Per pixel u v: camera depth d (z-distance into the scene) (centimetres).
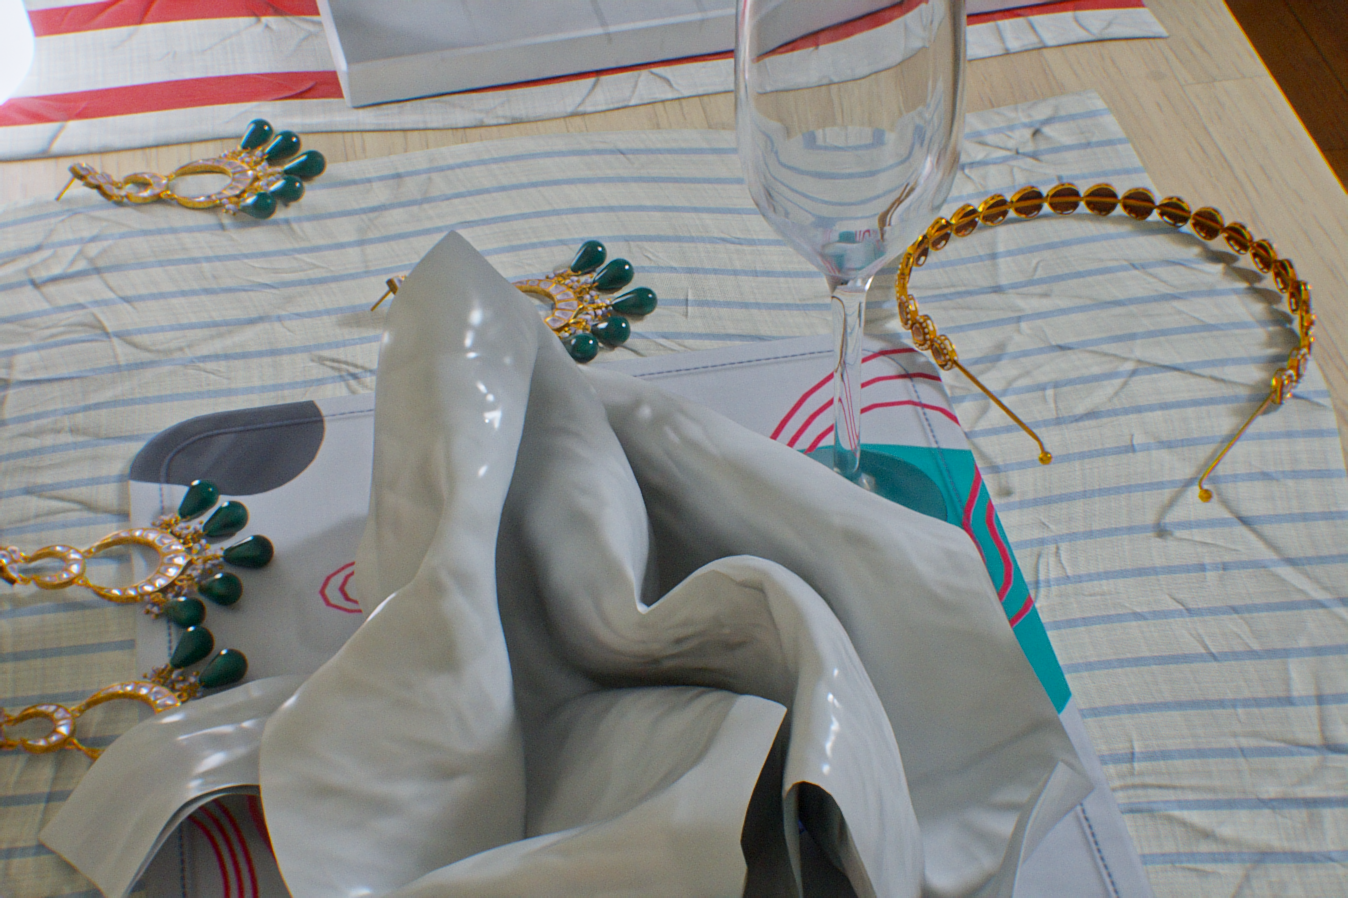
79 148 99.5
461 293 72.8
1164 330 89.5
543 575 74.9
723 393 87.2
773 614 68.3
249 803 74.2
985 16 104.8
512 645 76.8
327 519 83.0
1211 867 71.9
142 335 90.9
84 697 77.9
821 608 67.7
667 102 101.0
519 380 72.8
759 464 74.3
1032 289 91.5
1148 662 77.8
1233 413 86.1
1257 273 92.0
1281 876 71.6
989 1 104.5
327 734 69.9
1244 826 73.0
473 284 73.1
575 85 101.8
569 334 90.0
